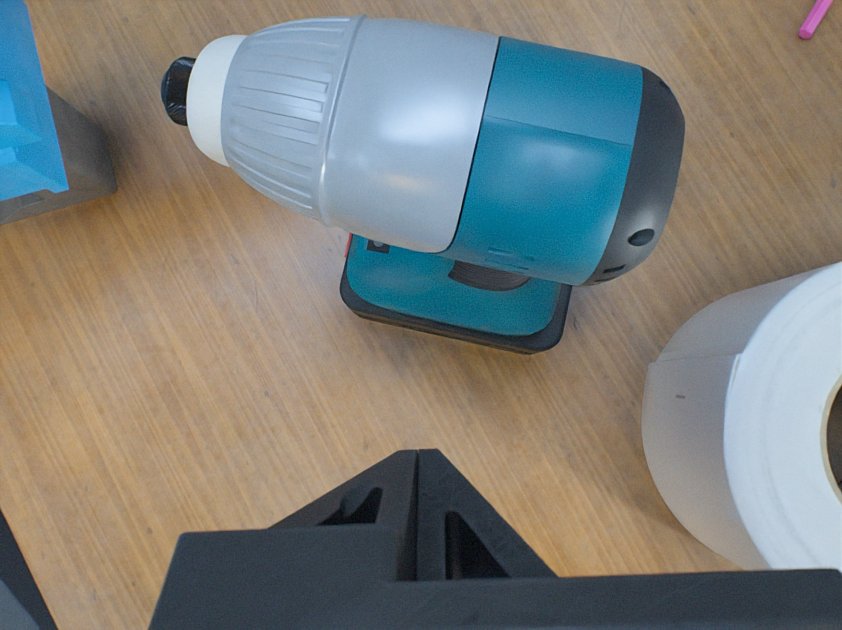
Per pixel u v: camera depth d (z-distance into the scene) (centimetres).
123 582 37.0
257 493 37.3
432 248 18.3
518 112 16.3
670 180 16.6
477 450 37.3
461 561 13.7
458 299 31.4
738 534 27.8
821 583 8.3
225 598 8.9
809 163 38.6
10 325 38.6
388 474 12.9
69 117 35.2
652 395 35.8
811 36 39.0
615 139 16.1
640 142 16.2
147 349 38.3
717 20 39.6
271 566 9.2
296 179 17.3
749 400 26.9
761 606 8.1
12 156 26.7
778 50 39.4
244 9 40.3
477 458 37.3
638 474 37.0
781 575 8.4
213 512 37.3
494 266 18.8
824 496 26.4
